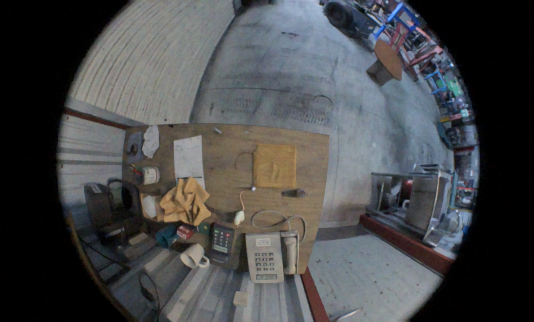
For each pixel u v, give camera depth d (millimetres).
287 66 1192
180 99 903
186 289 229
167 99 737
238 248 408
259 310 228
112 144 343
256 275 343
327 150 417
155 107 630
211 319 146
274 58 1195
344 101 1184
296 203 413
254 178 411
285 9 1238
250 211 412
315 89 1185
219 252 375
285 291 333
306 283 350
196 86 1087
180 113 944
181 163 413
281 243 383
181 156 414
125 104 352
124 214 313
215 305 215
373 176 1164
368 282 319
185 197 357
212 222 411
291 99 1181
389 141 1175
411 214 499
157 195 387
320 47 1205
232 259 407
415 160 1170
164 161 416
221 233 377
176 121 916
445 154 1181
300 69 1191
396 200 1156
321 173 416
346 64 1199
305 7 1247
